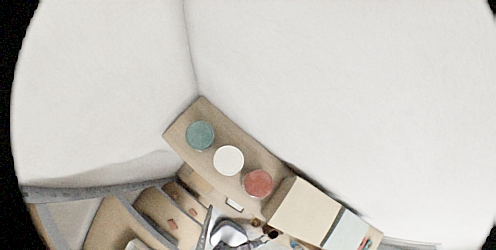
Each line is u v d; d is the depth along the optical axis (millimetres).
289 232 379
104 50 122
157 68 281
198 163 480
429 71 71
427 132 106
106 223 222
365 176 274
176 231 579
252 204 483
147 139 423
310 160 397
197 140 413
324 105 212
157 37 217
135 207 541
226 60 280
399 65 96
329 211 436
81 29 56
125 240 232
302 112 260
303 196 433
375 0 69
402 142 148
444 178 101
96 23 77
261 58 219
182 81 416
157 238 295
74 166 123
